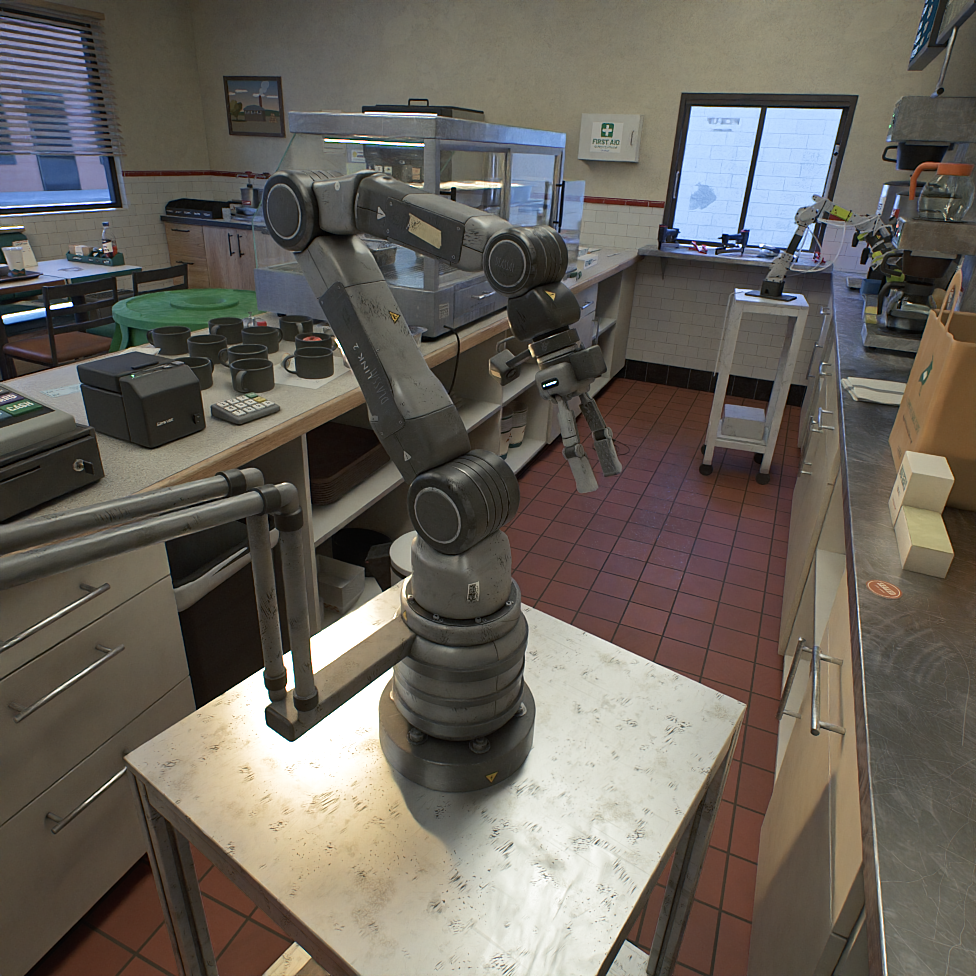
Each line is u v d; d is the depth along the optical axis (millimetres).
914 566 1101
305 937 694
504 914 696
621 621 2442
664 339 4888
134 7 4972
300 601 599
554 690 990
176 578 2002
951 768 744
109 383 1383
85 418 1545
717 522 3142
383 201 662
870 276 3625
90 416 1457
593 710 958
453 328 2353
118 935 1414
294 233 729
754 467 3727
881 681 865
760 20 3968
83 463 1191
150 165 5364
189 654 1593
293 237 733
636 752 893
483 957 658
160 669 1393
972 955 567
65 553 413
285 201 717
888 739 778
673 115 4330
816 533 1957
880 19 3754
